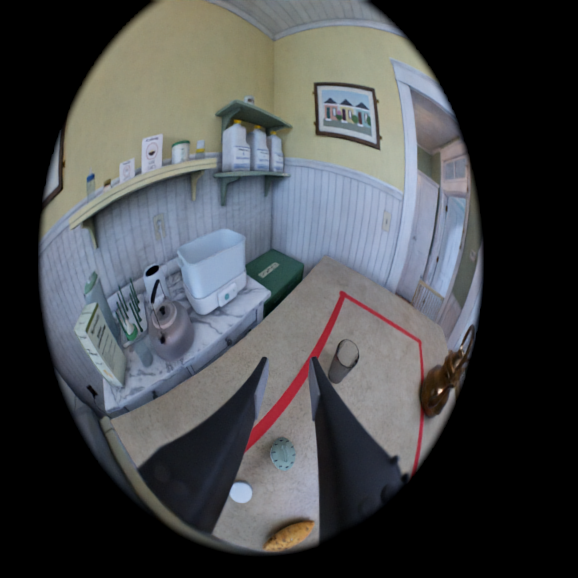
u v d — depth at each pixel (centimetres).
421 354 20.1
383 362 29.2
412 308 42.5
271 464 15.4
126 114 24.3
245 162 79.9
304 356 39.6
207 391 29.6
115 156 29.2
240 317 56.6
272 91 94.8
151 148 41.6
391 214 64.0
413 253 140.3
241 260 64.3
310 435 20.2
